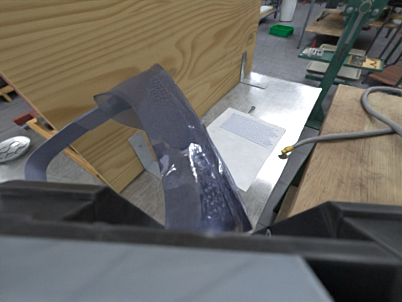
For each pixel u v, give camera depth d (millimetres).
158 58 307
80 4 193
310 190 321
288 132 466
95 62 228
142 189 368
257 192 355
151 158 399
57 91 207
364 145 387
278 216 810
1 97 2297
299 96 575
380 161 358
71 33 196
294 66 2606
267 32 3681
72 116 232
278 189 1297
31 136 489
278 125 485
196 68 406
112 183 336
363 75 2183
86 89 232
